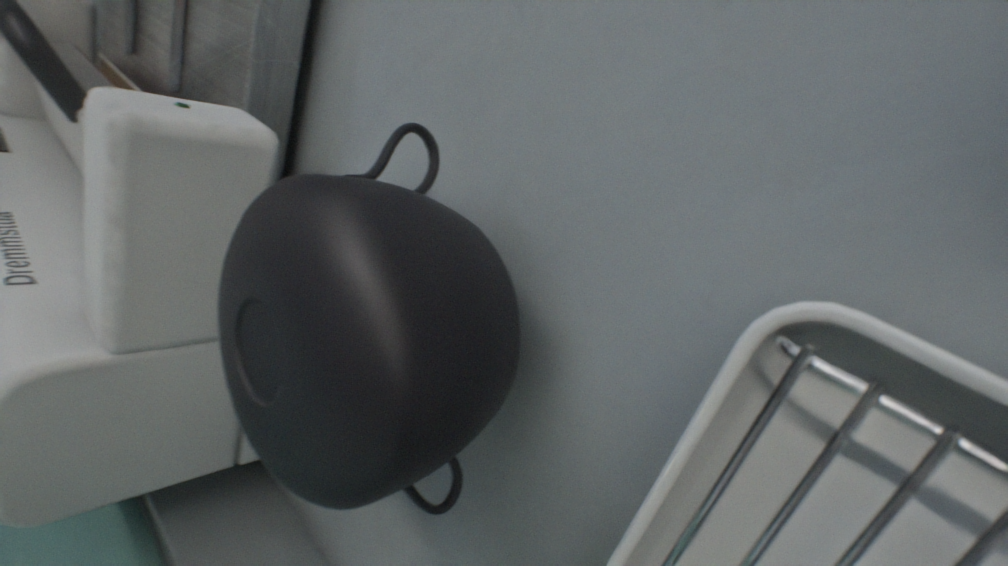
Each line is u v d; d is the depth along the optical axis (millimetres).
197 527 303
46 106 403
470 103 201
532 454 195
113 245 202
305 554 310
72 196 334
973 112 106
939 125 110
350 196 130
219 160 213
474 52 197
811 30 124
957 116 108
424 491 240
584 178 170
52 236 286
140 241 207
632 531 141
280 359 134
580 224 172
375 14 235
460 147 206
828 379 103
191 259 225
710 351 147
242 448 299
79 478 237
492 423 207
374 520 271
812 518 129
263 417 141
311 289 122
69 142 353
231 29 259
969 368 92
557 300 181
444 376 127
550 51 174
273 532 316
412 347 119
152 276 217
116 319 216
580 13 166
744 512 140
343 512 292
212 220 223
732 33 136
